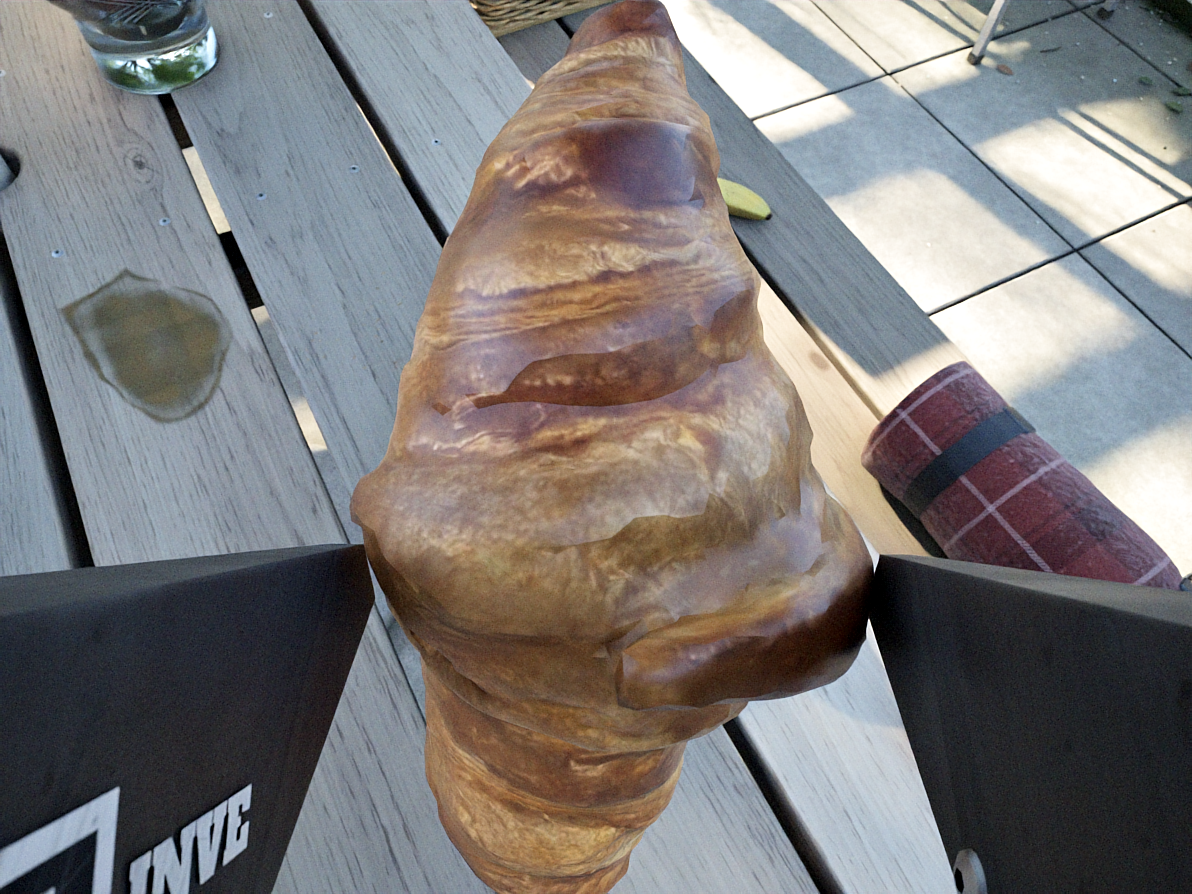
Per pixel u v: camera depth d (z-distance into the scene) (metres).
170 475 0.491
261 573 0.086
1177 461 1.442
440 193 0.620
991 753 0.084
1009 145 1.838
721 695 0.097
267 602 0.088
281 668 0.092
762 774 0.444
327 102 0.663
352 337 0.549
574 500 0.098
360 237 0.593
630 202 0.104
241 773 0.083
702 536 0.103
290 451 0.503
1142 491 1.408
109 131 0.631
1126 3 2.139
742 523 0.107
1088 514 0.697
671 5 2.028
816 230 1.043
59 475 0.506
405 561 0.104
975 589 0.088
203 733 0.075
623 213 0.103
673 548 0.102
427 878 0.393
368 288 0.570
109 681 0.061
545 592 0.098
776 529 0.111
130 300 0.552
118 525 0.473
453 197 0.619
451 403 0.105
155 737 0.067
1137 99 1.944
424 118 0.660
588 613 0.100
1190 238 1.722
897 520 0.843
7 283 0.575
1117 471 1.425
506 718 0.111
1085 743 0.067
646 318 0.100
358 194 0.614
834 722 0.441
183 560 0.090
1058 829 0.071
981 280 1.630
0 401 0.509
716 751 0.430
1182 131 1.894
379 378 0.534
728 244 0.113
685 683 0.094
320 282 0.570
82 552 0.487
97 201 0.595
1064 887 0.070
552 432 0.102
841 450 0.881
